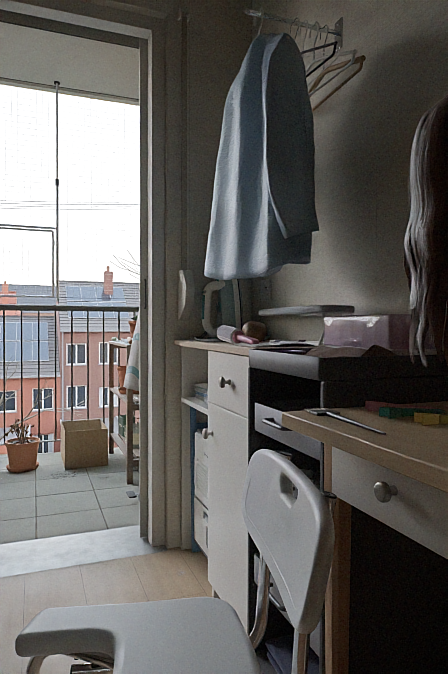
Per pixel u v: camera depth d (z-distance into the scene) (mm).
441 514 624
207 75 2078
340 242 1535
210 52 2081
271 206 1289
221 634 867
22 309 3425
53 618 913
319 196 1647
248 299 2157
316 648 965
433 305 446
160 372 2057
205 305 1962
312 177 1317
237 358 1421
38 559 1940
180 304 2007
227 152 1524
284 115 1253
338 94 1543
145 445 2132
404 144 1269
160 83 2040
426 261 449
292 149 1251
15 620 1548
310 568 612
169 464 2045
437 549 630
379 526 970
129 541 2103
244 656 809
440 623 1026
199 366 2050
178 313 2035
